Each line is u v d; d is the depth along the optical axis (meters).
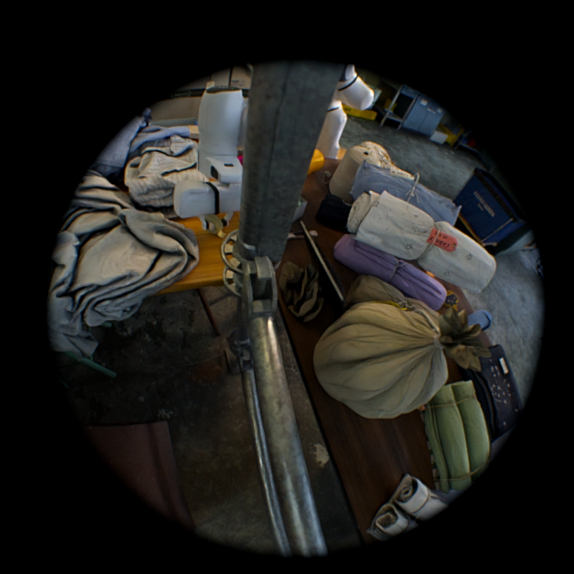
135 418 0.963
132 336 1.121
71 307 0.363
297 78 0.161
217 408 1.084
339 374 0.417
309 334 0.577
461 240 0.498
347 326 0.403
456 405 0.530
